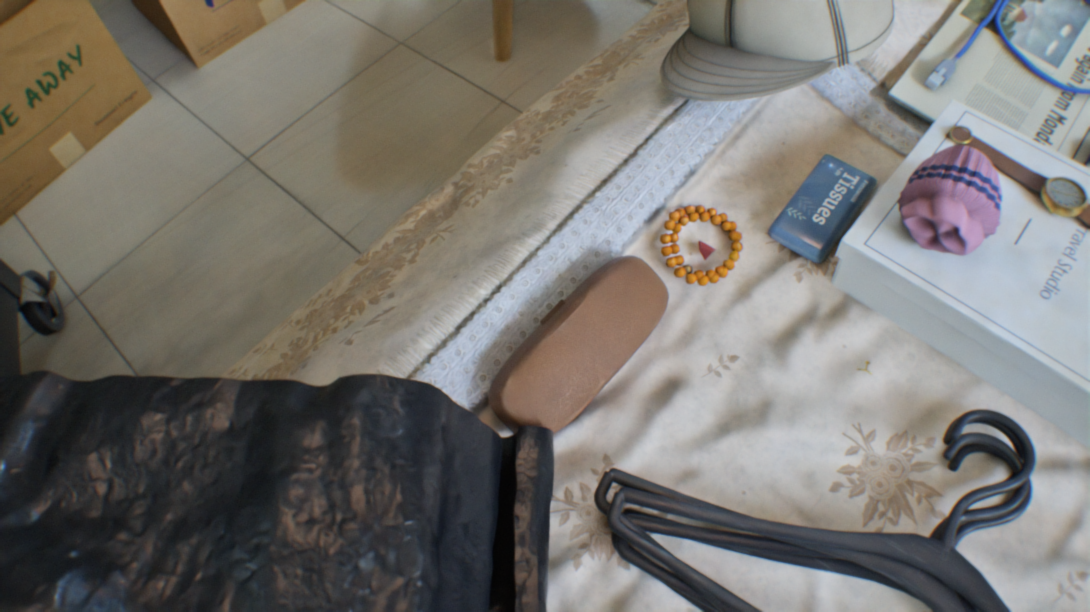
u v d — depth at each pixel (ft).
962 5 2.326
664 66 2.196
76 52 4.510
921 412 1.724
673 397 1.814
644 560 1.569
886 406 1.742
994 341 1.620
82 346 4.055
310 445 1.264
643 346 1.893
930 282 1.687
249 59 5.238
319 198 4.448
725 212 2.066
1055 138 2.062
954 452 1.596
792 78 2.036
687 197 2.051
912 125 2.182
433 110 4.742
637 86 2.348
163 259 4.329
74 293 4.274
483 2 5.288
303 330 2.128
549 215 1.966
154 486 1.266
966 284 1.675
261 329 3.996
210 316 4.075
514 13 5.185
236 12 5.183
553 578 1.615
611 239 1.948
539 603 1.430
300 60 5.161
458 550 1.388
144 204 4.591
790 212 1.998
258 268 4.217
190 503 1.250
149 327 4.079
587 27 5.027
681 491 1.690
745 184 2.100
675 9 2.715
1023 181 1.798
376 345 1.812
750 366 1.836
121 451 1.285
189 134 4.887
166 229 4.453
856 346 1.833
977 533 1.561
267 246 4.295
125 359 3.987
